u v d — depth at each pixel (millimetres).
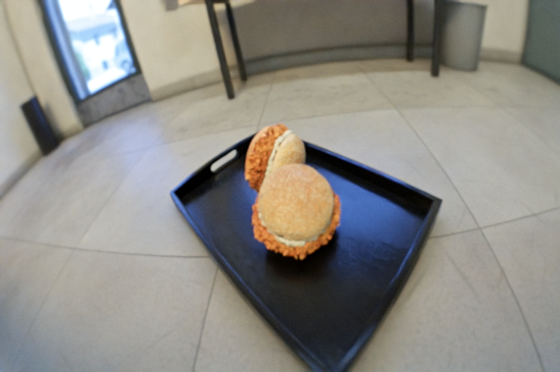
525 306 177
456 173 389
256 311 250
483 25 722
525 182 318
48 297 327
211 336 264
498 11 830
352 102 722
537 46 761
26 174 1220
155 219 464
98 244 434
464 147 444
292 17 1086
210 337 263
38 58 1160
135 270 364
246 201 431
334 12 1049
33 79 1261
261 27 1128
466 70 868
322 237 295
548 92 610
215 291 315
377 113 635
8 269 409
